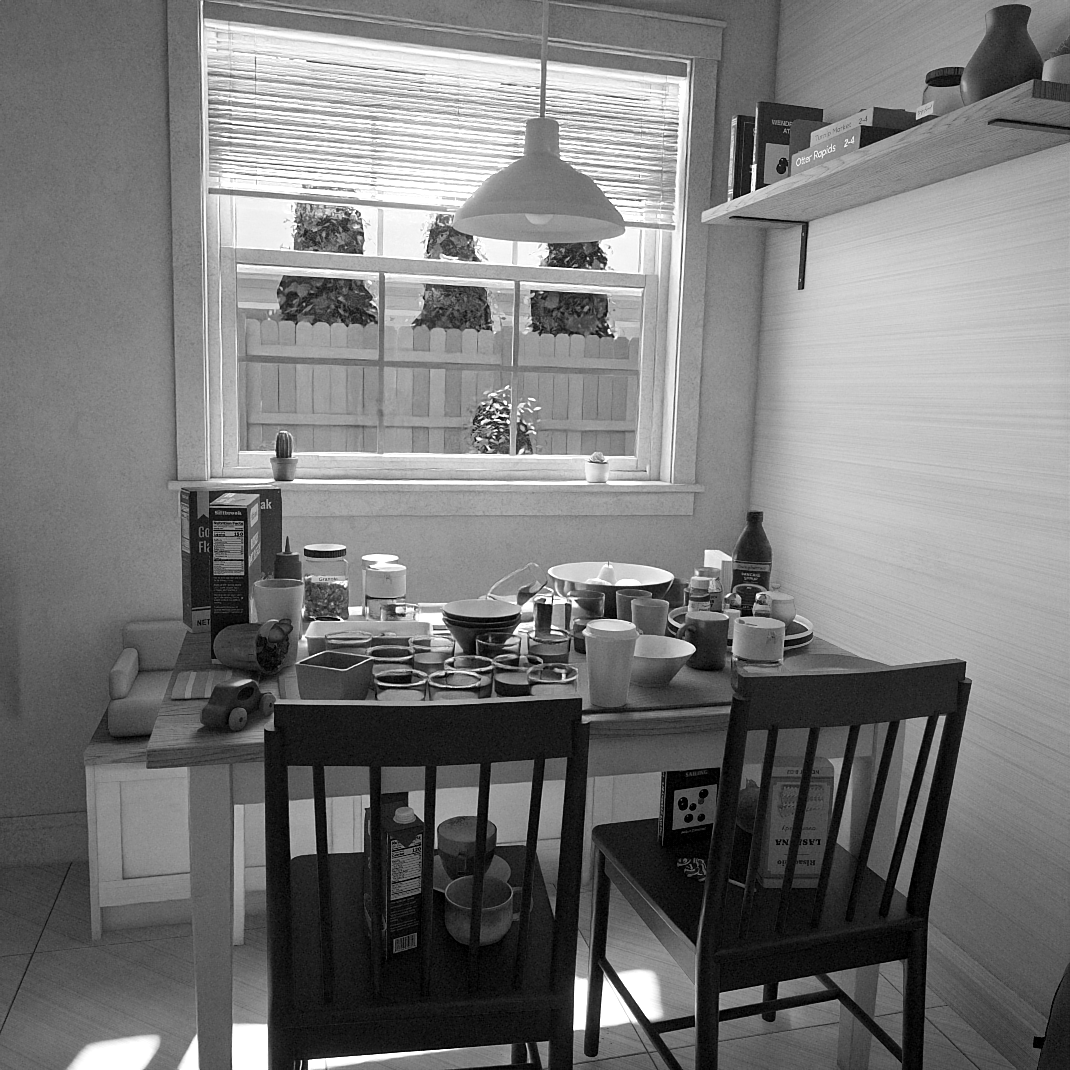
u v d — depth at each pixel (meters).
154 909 2.237
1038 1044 1.603
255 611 1.829
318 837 1.185
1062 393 1.748
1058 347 1.757
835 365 2.453
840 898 1.568
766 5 2.695
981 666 1.954
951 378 2.034
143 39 2.310
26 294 2.323
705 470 2.848
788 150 2.442
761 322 2.822
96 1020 1.908
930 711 1.411
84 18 2.272
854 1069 1.803
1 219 2.286
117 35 2.294
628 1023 1.949
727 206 2.477
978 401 1.957
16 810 2.485
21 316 2.327
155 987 2.018
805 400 2.592
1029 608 1.829
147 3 2.301
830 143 2.046
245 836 2.239
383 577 1.989
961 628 2.010
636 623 1.913
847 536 2.407
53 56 2.266
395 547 2.642
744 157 2.545
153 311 2.400
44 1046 1.830
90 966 2.083
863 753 1.703
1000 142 1.741
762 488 2.823
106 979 2.040
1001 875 1.904
